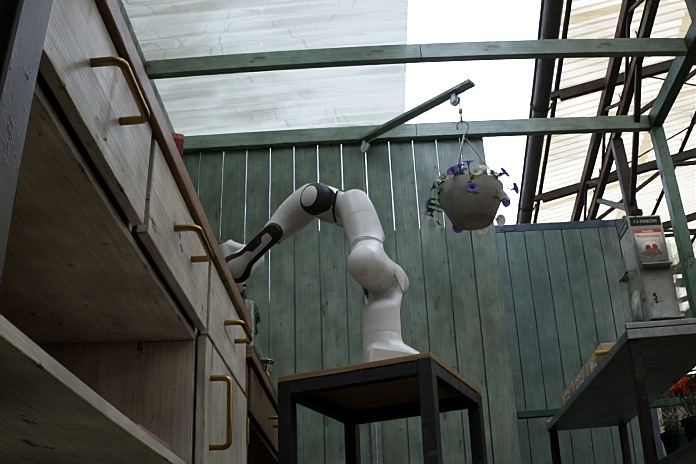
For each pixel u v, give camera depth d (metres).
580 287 4.484
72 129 0.880
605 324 4.381
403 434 3.356
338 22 3.332
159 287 1.234
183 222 1.323
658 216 2.448
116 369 1.439
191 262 1.367
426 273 3.673
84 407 0.903
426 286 3.646
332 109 3.927
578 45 3.391
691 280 3.532
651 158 5.684
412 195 3.850
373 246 2.310
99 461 1.220
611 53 3.379
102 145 0.914
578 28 4.107
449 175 3.310
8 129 0.513
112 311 1.319
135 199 1.044
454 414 3.384
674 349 2.272
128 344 1.460
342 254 3.731
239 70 3.424
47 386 0.820
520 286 4.503
